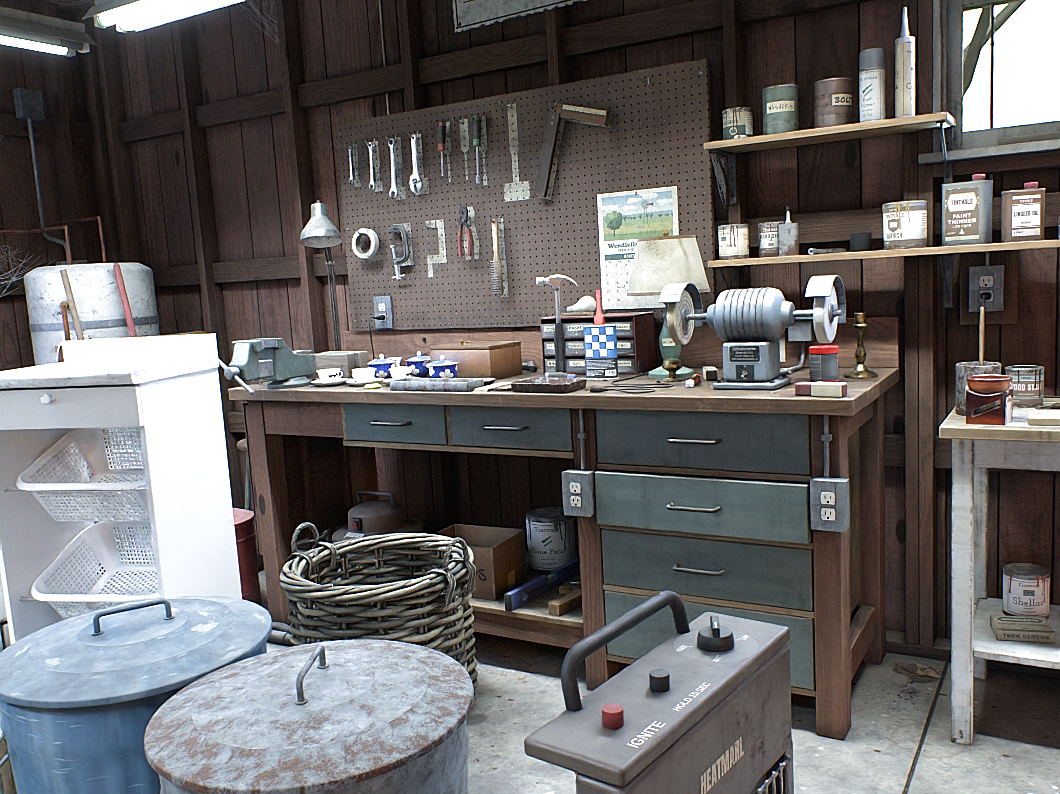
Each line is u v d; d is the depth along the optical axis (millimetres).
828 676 2345
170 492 2474
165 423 2462
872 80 2515
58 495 2534
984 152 2473
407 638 2411
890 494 2868
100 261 4430
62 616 2637
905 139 2616
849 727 2398
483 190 3302
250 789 1155
